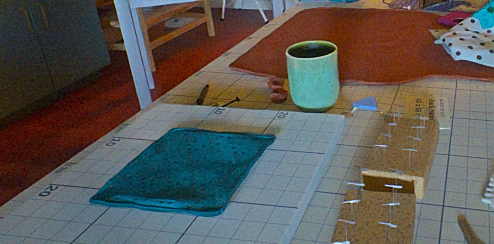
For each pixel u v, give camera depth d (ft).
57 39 7.898
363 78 2.627
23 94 7.349
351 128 2.138
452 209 1.608
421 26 3.544
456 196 1.674
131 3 6.990
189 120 2.094
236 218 1.483
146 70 8.436
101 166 1.762
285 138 1.940
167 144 1.905
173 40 11.219
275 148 1.868
